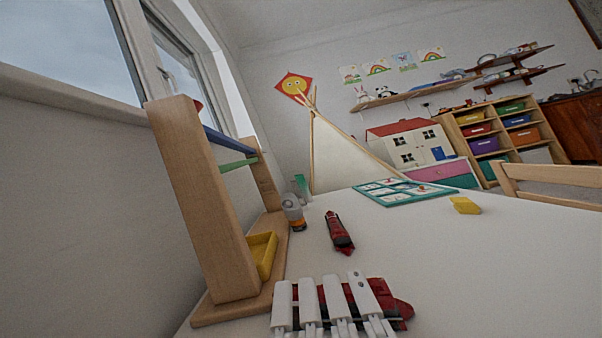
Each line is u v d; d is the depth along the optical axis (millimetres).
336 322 91
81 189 153
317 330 86
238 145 357
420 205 320
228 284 174
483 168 1209
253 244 288
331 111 1654
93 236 148
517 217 217
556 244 163
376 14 1581
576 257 145
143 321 158
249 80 1706
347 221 325
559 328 102
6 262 105
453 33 1666
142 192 208
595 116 1098
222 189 188
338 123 1643
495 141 1218
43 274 116
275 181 1126
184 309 199
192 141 187
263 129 1650
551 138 1193
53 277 119
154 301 173
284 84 1668
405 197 372
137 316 155
